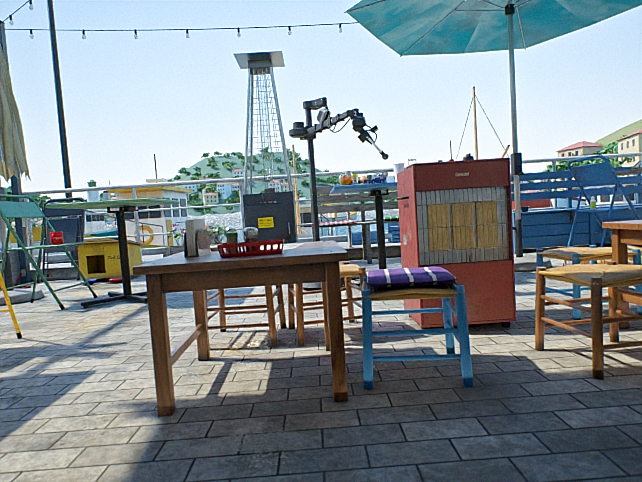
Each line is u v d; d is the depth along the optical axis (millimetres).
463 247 2019
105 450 1157
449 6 4086
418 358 1425
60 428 1303
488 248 2032
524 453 1018
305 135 3486
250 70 4692
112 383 1650
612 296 1719
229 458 1079
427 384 1449
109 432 1257
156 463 1078
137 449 1152
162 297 1322
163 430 1248
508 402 1281
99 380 1692
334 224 4735
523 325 2060
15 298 3661
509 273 2011
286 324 2304
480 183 1984
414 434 1136
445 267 2002
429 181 1978
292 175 5291
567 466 958
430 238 2012
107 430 1271
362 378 1538
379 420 1223
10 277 3811
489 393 1350
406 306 2321
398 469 988
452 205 2006
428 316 2012
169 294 3637
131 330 2469
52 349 2180
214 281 1332
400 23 4105
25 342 2355
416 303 2079
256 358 1833
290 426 1222
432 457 1026
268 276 1338
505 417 1194
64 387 1642
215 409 1364
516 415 1201
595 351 1399
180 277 1327
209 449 1128
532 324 2067
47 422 1350
